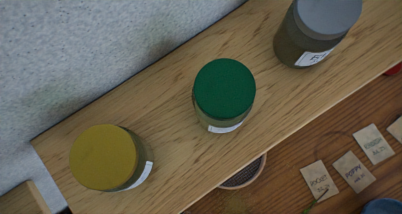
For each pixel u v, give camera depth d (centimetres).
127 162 30.1
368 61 42.2
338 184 94.7
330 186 94.3
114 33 30.8
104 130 30.6
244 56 42.4
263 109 41.2
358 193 94.3
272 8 43.5
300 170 95.0
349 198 94.1
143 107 41.2
